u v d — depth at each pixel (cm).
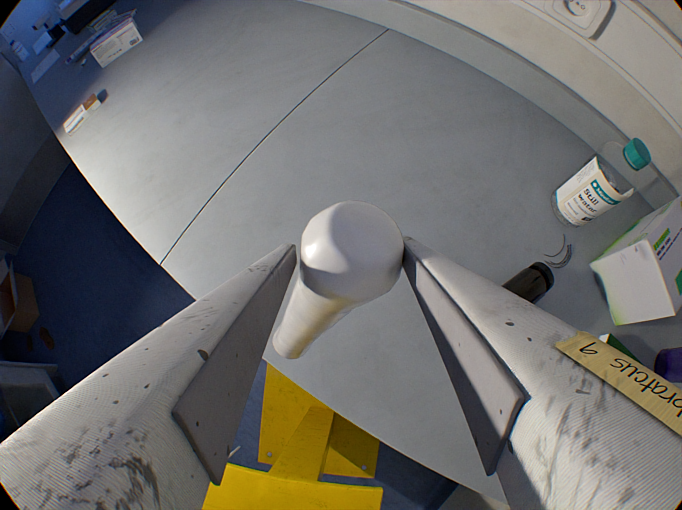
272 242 39.1
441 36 46.2
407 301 36.9
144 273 130.6
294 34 51.1
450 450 31.7
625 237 35.3
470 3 37.8
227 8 56.2
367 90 46.1
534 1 27.2
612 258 32.6
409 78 46.9
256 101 45.9
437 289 6.0
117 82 50.5
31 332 120.3
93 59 55.5
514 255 38.3
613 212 40.1
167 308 126.1
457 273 6.6
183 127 45.0
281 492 31.6
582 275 37.3
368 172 41.7
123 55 53.9
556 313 36.0
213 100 46.4
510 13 34.9
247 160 42.6
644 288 27.7
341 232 8.4
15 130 96.1
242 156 42.8
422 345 35.4
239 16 54.5
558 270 37.6
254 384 117.5
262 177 41.7
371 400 33.8
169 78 49.1
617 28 21.1
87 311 125.1
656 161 34.7
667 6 13.1
